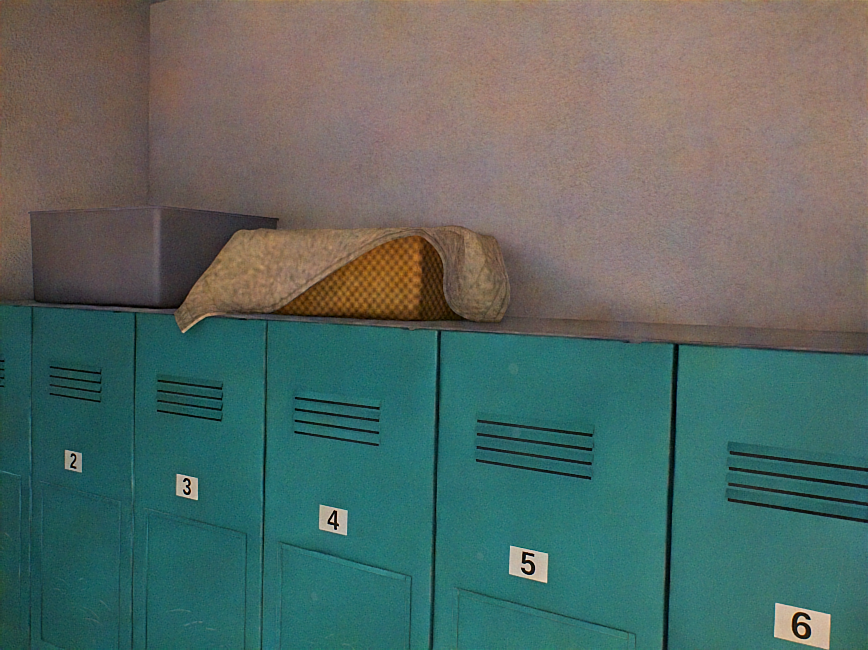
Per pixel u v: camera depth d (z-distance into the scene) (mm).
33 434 1608
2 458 1670
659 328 1225
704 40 1410
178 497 1378
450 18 1687
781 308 1351
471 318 1300
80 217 1647
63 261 1686
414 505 1116
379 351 1143
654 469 934
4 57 1898
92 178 2086
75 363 1529
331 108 1864
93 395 1499
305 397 1215
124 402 1452
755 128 1368
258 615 1281
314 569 1216
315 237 1330
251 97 2000
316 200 1893
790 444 855
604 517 968
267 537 1268
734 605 889
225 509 1317
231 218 1660
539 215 1586
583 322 1387
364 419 1159
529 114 1594
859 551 822
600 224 1519
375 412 1149
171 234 1549
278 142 1954
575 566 989
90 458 1509
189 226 1580
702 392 903
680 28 1432
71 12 2023
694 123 1422
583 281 1539
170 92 2160
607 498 965
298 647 1237
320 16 1876
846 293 1298
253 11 1991
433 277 1285
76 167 2051
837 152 1302
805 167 1327
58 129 2009
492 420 1044
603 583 970
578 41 1536
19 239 1944
